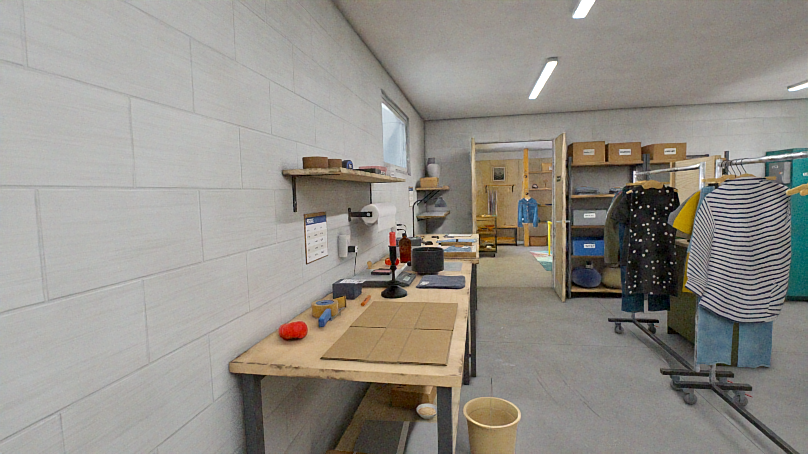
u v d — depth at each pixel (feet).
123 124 2.744
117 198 2.691
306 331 4.390
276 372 3.754
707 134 16.224
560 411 8.014
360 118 8.402
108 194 2.624
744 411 6.964
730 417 7.563
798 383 8.739
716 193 6.998
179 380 3.224
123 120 2.744
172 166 3.190
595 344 11.432
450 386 3.445
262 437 4.027
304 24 5.702
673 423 7.451
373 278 6.896
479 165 33.685
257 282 4.403
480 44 9.077
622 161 15.569
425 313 5.185
